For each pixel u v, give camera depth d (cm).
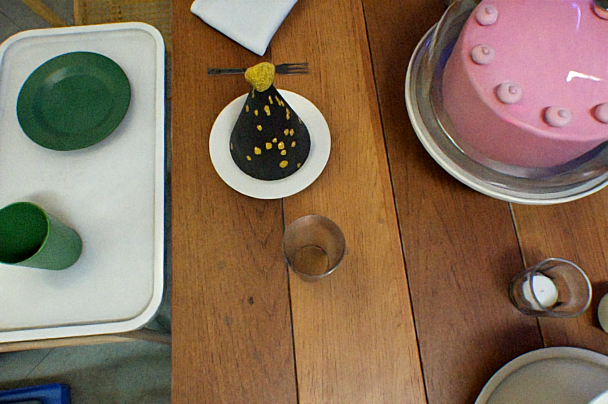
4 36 159.6
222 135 61.8
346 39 68.1
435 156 51.6
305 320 55.4
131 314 57.3
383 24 68.8
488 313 55.3
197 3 67.1
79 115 65.6
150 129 65.4
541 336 54.6
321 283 56.8
